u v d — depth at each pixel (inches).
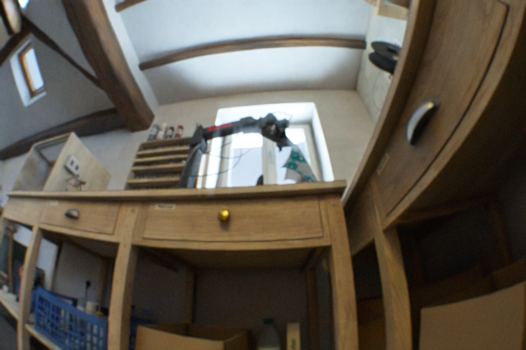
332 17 50.20
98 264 43.29
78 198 25.48
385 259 16.09
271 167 65.34
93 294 38.45
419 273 33.14
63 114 68.63
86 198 25.27
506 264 11.54
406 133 12.87
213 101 74.15
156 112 75.18
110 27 42.35
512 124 6.67
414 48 9.10
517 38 2.35
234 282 40.28
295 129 74.00
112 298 17.61
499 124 6.99
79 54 48.05
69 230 22.84
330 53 60.46
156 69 64.29
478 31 4.34
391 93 12.42
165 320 35.82
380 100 53.76
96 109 68.57
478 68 5.20
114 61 47.56
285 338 32.72
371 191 19.90
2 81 50.58
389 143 15.59
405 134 13.02
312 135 72.98
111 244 27.26
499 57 3.74
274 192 22.68
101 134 73.32
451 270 25.44
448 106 8.06
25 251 38.18
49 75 56.15
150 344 16.43
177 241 21.42
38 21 37.07
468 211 23.25
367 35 52.57
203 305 37.76
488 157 9.63
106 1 37.83
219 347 16.28
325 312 34.78
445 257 27.89
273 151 69.36
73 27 34.51
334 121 62.87
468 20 4.65
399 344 11.22
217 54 60.37
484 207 17.53
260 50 60.87
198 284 40.42
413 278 34.07
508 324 2.98
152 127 66.19
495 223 15.03
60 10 32.89
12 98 58.51
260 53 61.76
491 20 3.28
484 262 17.58
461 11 4.81
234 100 73.07
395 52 28.55
